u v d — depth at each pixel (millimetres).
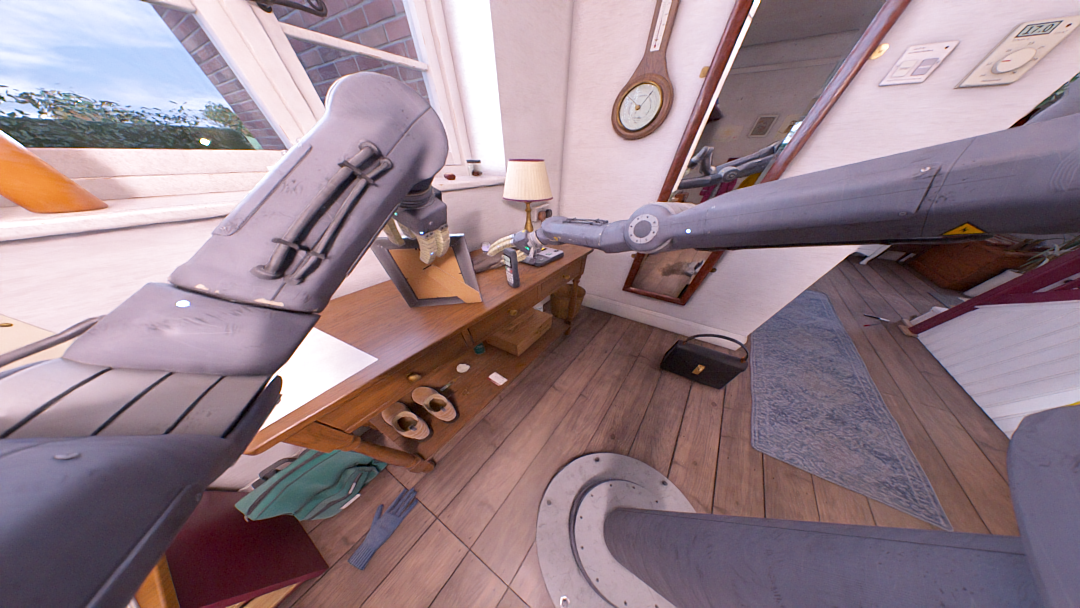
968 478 903
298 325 177
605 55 894
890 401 1184
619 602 570
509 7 687
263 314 156
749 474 907
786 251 1028
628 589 587
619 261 1479
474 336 675
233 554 551
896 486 874
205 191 535
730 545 251
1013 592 104
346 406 446
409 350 501
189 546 507
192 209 418
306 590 658
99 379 116
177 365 135
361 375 444
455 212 876
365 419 501
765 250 1063
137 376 124
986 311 1342
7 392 98
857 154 764
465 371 1138
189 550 500
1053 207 146
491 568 696
